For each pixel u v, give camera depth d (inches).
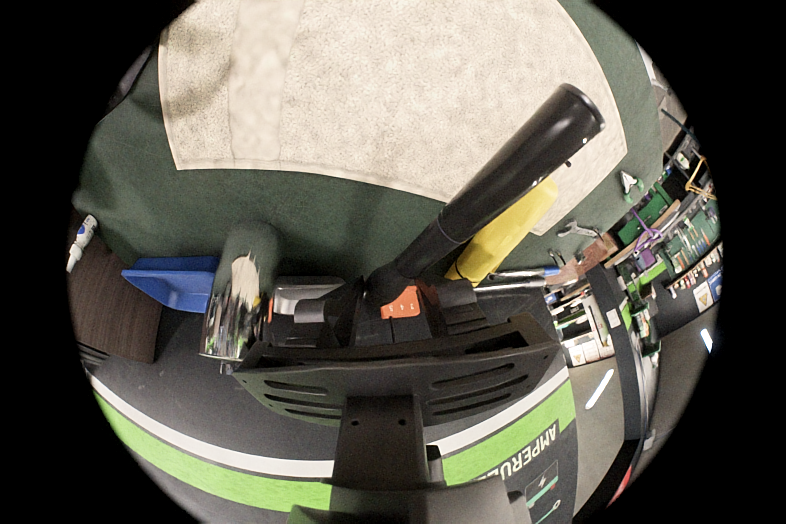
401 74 2.49
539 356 2.03
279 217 5.38
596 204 6.80
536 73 2.10
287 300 10.42
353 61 2.13
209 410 5.90
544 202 4.07
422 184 5.14
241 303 3.80
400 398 2.14
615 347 22.76
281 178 4.22
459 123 3.55
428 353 2.64
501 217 5.41
